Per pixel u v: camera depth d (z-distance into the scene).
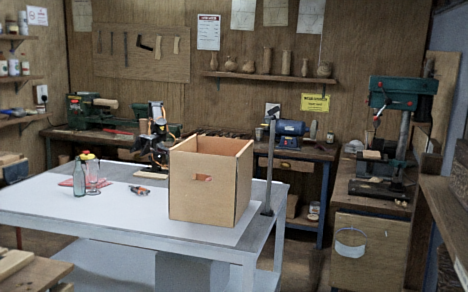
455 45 2.400
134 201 2.173
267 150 3.344
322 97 3.645
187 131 4.071
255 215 2.062
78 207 2.071
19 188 2.291
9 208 2.029
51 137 3.940
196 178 2.269
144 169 2.625
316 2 3.490
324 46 3.551
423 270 0.975
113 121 3.890
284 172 3.895
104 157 3.970
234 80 3.828
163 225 1.908
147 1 3.887
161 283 2.215
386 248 2.257
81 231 1.908
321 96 3.647
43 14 3.886
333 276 2.376
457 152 0.793
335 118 3.659
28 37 3.507
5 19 3.499
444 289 0.825
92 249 2.825
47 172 2.573
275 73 3.713
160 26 3.889
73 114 3.985
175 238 1.790
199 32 3.816
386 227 2.231
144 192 2.305
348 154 3.300
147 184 2.435
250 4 3.638
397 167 2.357
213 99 3.925
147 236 1.810
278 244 2.588
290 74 3.679
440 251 0.871
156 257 2.187
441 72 2.609
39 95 3.875
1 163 2.738
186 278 2.167
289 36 3.610
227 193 1.870
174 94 4.021
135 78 4.077
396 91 2.233
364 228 2.265
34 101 3.879
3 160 2.730
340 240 2.317
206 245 1.744
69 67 4.287
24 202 2.107
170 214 1.962
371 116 3.574
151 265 2.654
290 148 3.355
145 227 1.881
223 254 1.743
